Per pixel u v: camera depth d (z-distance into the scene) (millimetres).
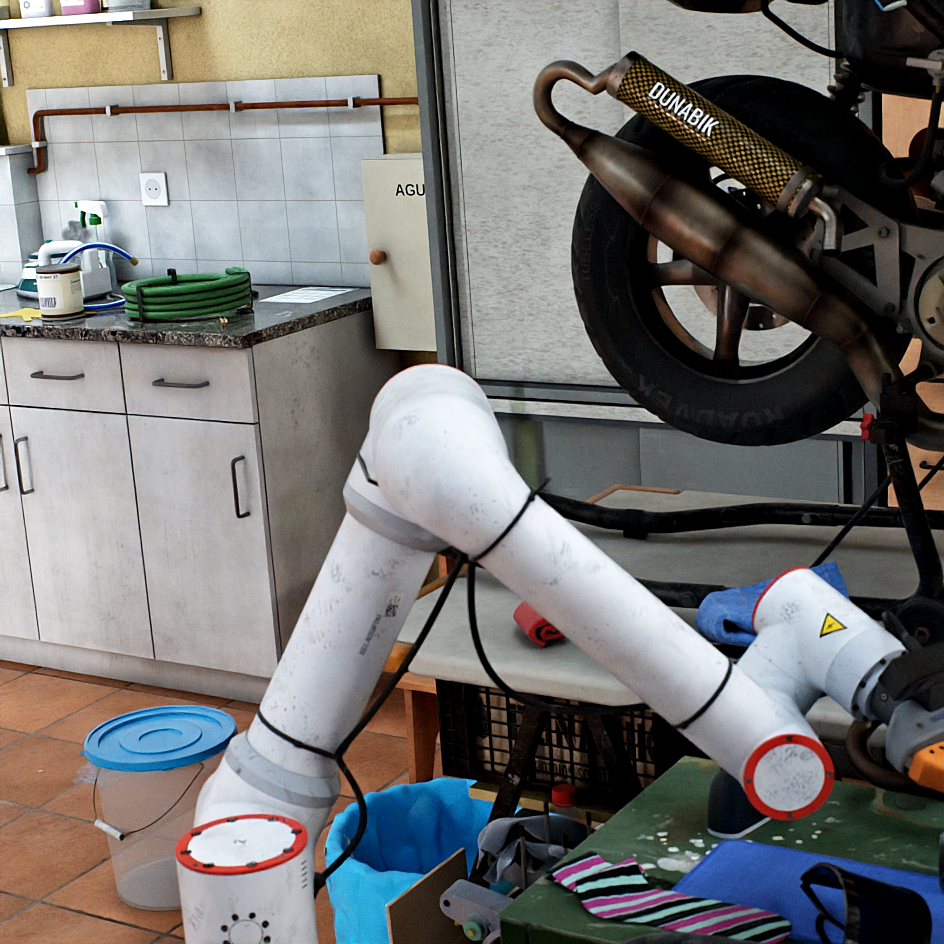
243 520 4237
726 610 2205
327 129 4558
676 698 1642
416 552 1736
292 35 4556
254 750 1781
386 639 1761
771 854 1928
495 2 3810
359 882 2854
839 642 1721
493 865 2409
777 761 1654
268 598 4255
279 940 1653
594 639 1627
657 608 1641
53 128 5015
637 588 1639
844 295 2299
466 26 3858
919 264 2300
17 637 4795
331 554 1761
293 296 4552
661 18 3611
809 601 1757
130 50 4827
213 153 4756
